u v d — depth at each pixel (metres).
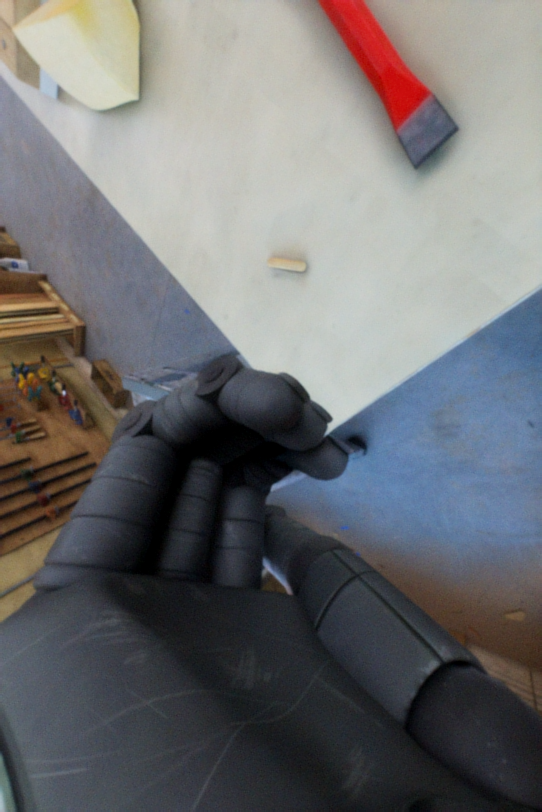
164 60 0.250
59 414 2.143
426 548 1.166
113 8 0.235
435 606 1.228
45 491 1.740
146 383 0.635
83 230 1.976
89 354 2.587
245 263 0.267
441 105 0.149
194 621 0.054
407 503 1.153
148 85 0.269
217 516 0.108
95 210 1.813
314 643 0.063
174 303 1.635
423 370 0.961
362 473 1.236
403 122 0.159
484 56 0.142
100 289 2.093
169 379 0.738
